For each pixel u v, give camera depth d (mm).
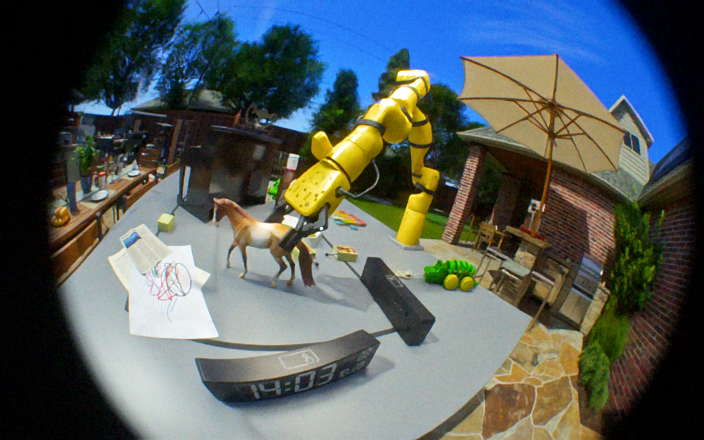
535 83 1510
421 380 249
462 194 5369
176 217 411
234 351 187
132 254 143
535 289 2761
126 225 168
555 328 1809
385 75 8042
